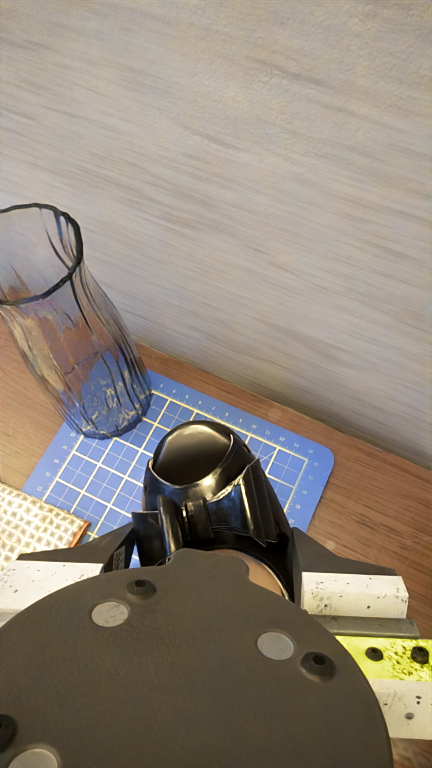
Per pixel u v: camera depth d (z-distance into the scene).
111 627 0.092
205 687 0.082
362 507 0.442
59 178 0.379
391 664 0.185
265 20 0.215
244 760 0.072
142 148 0.313
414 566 0.422
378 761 0.074
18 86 0.317
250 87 0.244
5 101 0.334
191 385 0.491
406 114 0.221
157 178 0.329
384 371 0.396
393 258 0.294
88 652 0.086
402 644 0.194
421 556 0.425
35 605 0.095
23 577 0.211
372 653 0.188
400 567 0.422
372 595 0.203
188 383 0.492
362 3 0.193
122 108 0.293
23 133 0.354
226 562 0.112
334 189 0.272
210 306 0.434
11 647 0.086
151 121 0.291
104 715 0.076
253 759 0.072
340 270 0.323
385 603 0.203
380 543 0.430
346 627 0.200
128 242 0.409
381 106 0.223
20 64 0.301
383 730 0.079
